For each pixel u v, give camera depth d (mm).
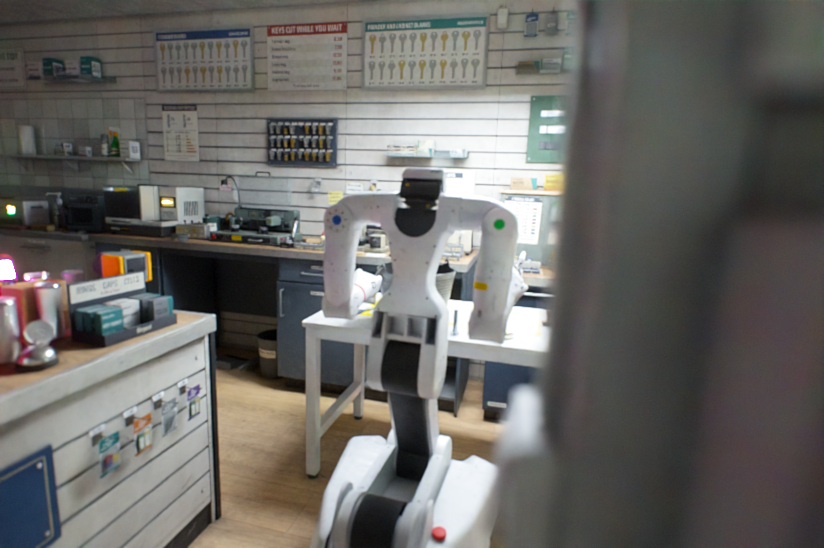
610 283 217
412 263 1250
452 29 2788
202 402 1615
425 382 1222
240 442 2274
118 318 1296
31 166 3771
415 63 2875
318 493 1921
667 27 194
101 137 3447
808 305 135
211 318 1572
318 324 1866
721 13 189
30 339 1101
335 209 1308
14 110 3720
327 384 2847
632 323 218
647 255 211
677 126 200
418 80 2887
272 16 3060
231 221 3064
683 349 214
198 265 3255
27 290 1253
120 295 1410
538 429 274
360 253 2586
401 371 1240
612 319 219
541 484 251
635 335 218
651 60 198
